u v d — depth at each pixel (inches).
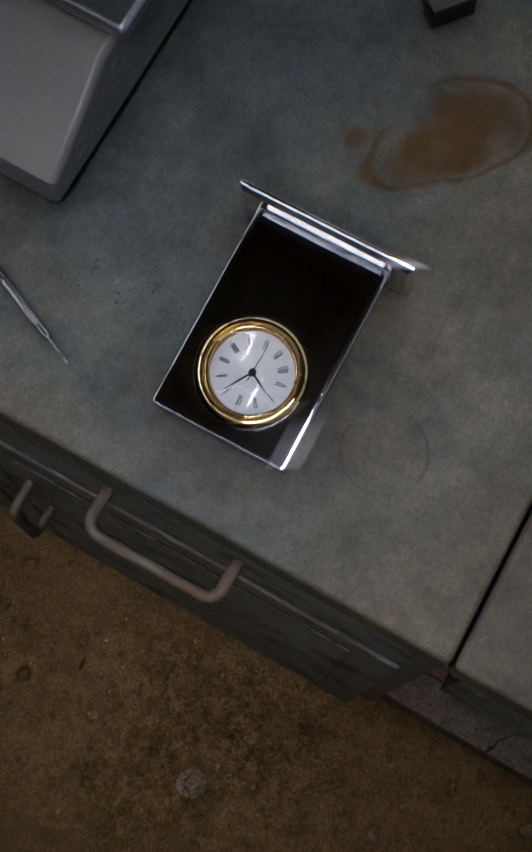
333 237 30.61
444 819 61.37
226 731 62.43
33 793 61.66
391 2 34.58
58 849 60.98
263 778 61.87
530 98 33.81
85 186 33.09
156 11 32.03
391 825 61.28
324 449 31.18
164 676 63.08
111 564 58.06
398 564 30.41
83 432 31.28
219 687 62.99
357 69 34.04
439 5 33.77
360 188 33.11
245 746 62.25
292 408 30.45
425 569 30.38
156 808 61.42
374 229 32.79
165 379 30.81
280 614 40.29
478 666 29.77
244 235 31.33
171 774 61.88
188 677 63.09
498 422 31.39
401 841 61.09
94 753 62.18
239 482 30.95
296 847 61.03
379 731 62.46
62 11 30.65
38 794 61.65
